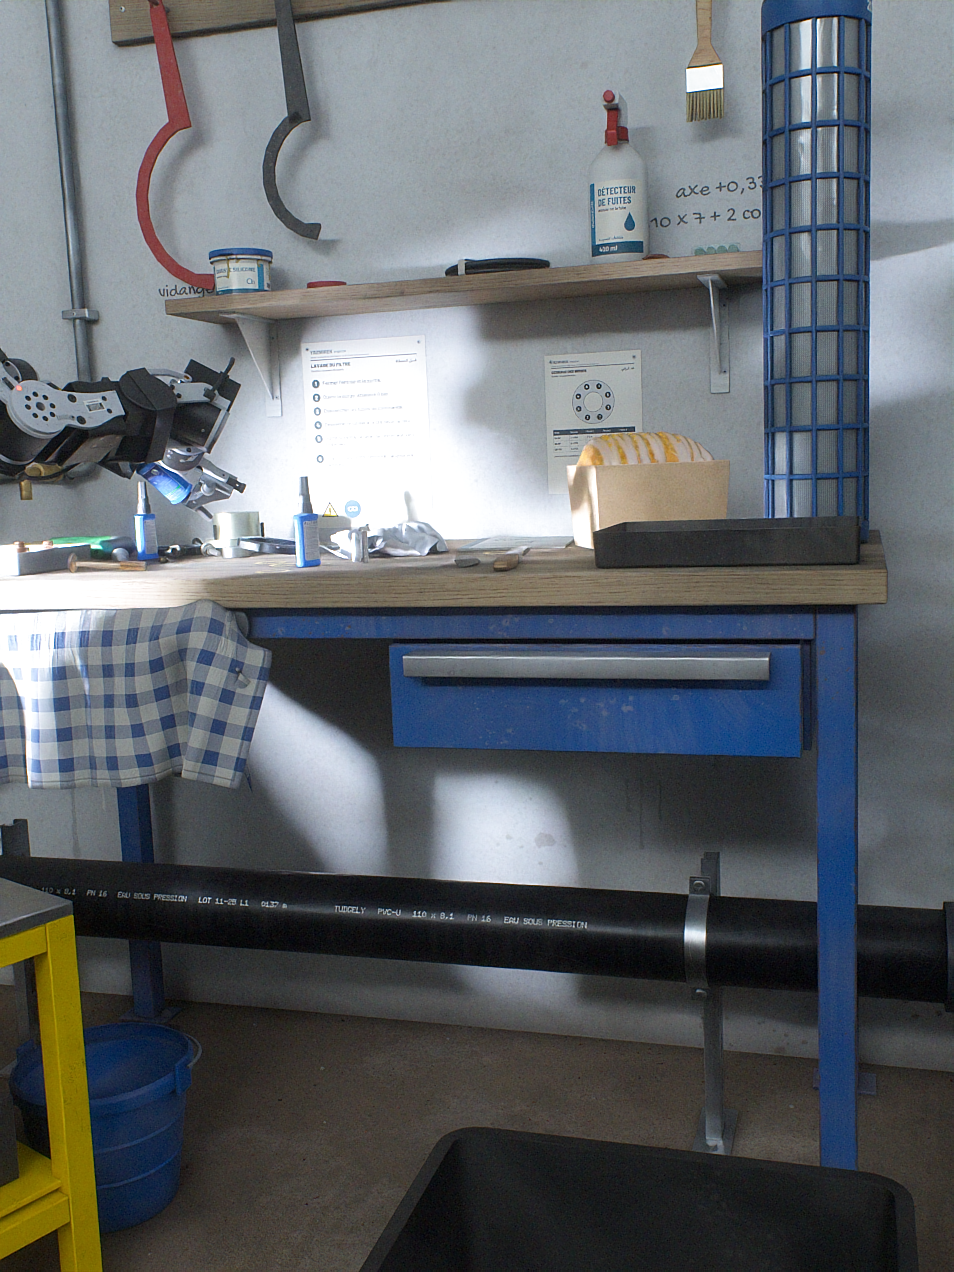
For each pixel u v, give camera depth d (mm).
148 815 2204
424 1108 1889
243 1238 1591
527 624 1411
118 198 2119
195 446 1470
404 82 1957
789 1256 1295
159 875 1810
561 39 1883
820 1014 1381
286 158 2028
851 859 1347
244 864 2233
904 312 1804
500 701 1414
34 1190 1447
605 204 1788
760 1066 1976
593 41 1870
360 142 1990
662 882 2023
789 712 1326
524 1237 1373
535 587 1371
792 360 1552
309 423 2079
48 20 2074
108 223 2131
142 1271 1536
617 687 1374
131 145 2099
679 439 1678
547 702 1398
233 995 2278
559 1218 1363
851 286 1534
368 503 2070
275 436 2101
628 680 1369
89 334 2171
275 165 1977
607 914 1614
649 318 1904
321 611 1479
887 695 1885
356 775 2148
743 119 1827
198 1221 1631
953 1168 1683
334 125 1998
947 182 1765
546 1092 1921
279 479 2110
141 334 2143
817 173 1505
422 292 1822
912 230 1786
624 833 2029
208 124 2056
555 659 1353
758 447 1886
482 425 2000
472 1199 1383
